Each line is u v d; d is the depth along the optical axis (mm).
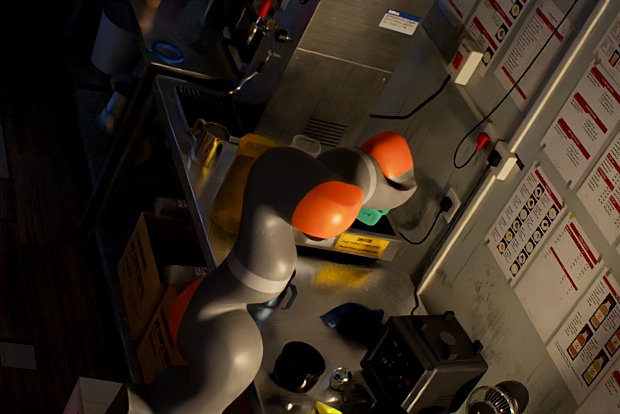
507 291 3446
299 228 2331
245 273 2408
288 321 3237
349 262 3597
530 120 3464
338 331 3300
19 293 4060
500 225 3525
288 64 3702
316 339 3228
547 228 3333
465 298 3620
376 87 3857
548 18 3476
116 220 4337
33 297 4075
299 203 2300
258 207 2365
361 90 3848
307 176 2307
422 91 4022
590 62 3281
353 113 3902
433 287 3778
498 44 3679
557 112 3376
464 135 3765
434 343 3072
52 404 3724
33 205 4474
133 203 4767
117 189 4198
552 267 3286
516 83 3517
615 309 3036
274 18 3841
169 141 3760
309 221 2306
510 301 3426
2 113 4858
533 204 3404
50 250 4312
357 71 3793
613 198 3113
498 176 3532
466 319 3597
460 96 3819
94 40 5206
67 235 4424
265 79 3824
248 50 4317
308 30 3638
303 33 3641
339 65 3758
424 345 3056
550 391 3206
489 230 3569
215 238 3394
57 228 4430
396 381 3113
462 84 3819
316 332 3253
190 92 3942
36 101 5038
